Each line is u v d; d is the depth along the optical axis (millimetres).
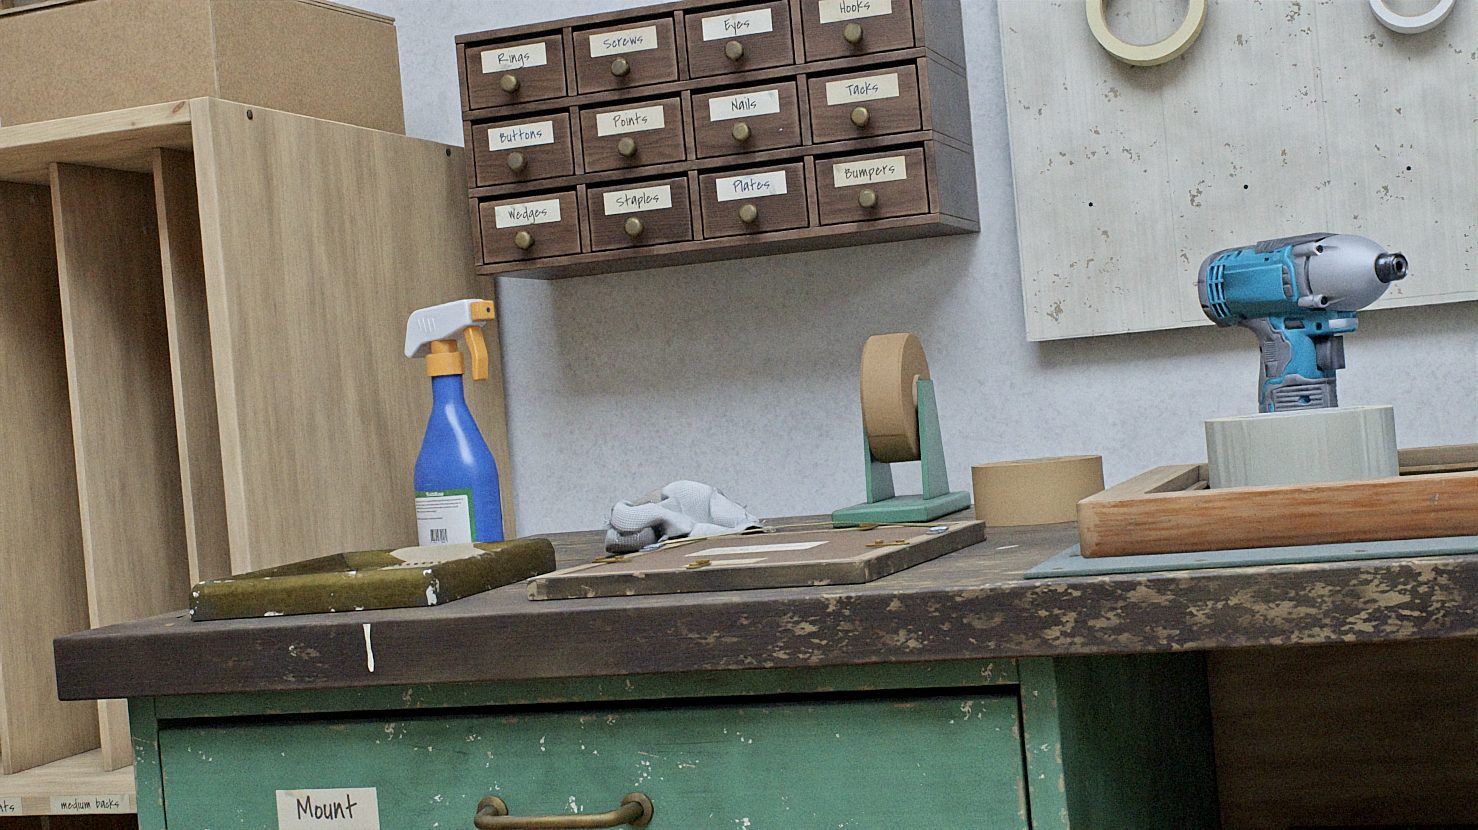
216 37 1786
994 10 1982
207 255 1662
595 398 2125
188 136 1744
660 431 2104
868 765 1246
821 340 2047
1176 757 1665
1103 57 1915
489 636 1286
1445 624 1108
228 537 1839
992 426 1997
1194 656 1826
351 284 1852
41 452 1935
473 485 1757
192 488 1793
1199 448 1935
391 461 1895
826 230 1863
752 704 1281
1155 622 1157
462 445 1764
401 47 2180
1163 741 1604
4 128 1720
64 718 1935
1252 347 1917
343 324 1832
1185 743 1723
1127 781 1426
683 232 1906
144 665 1366
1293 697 1874
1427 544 1152
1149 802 1512
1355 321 1403
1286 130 1866
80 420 1824
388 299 1915
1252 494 1214
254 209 1709
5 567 1874
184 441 1791
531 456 2150
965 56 1988
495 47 1959
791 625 1224
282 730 1372
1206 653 1897
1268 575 1137
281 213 1749
